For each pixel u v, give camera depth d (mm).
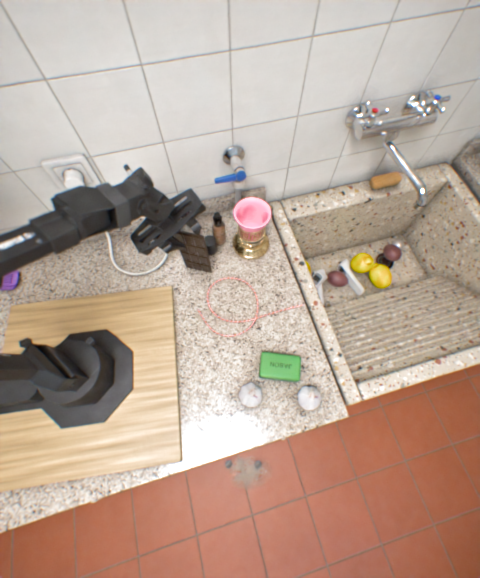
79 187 421
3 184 616
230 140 674
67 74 477
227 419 652
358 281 1100
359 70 611
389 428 1467
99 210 399
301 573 1250
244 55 524
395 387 700
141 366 683
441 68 662
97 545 1281
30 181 626
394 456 1420
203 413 656
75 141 576
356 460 1412
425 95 706
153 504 1338
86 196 411
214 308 752
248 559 1266
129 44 465
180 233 639
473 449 1435
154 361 688
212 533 1299
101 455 613
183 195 557
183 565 1257
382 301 996
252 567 1256
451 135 874
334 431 1460
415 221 1136
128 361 679
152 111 566
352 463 1407
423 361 760
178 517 1320
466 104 781
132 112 557
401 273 1152
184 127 614
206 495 1353
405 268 1161
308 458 1414
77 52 456
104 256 808
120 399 647
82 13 420
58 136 559
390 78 647
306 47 542
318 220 943
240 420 651
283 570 1253
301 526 1311
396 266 1164
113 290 769
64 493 597
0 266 332
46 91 490
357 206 933
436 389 1541
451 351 773
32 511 585
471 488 1373
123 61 482
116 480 605
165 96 548
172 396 659
